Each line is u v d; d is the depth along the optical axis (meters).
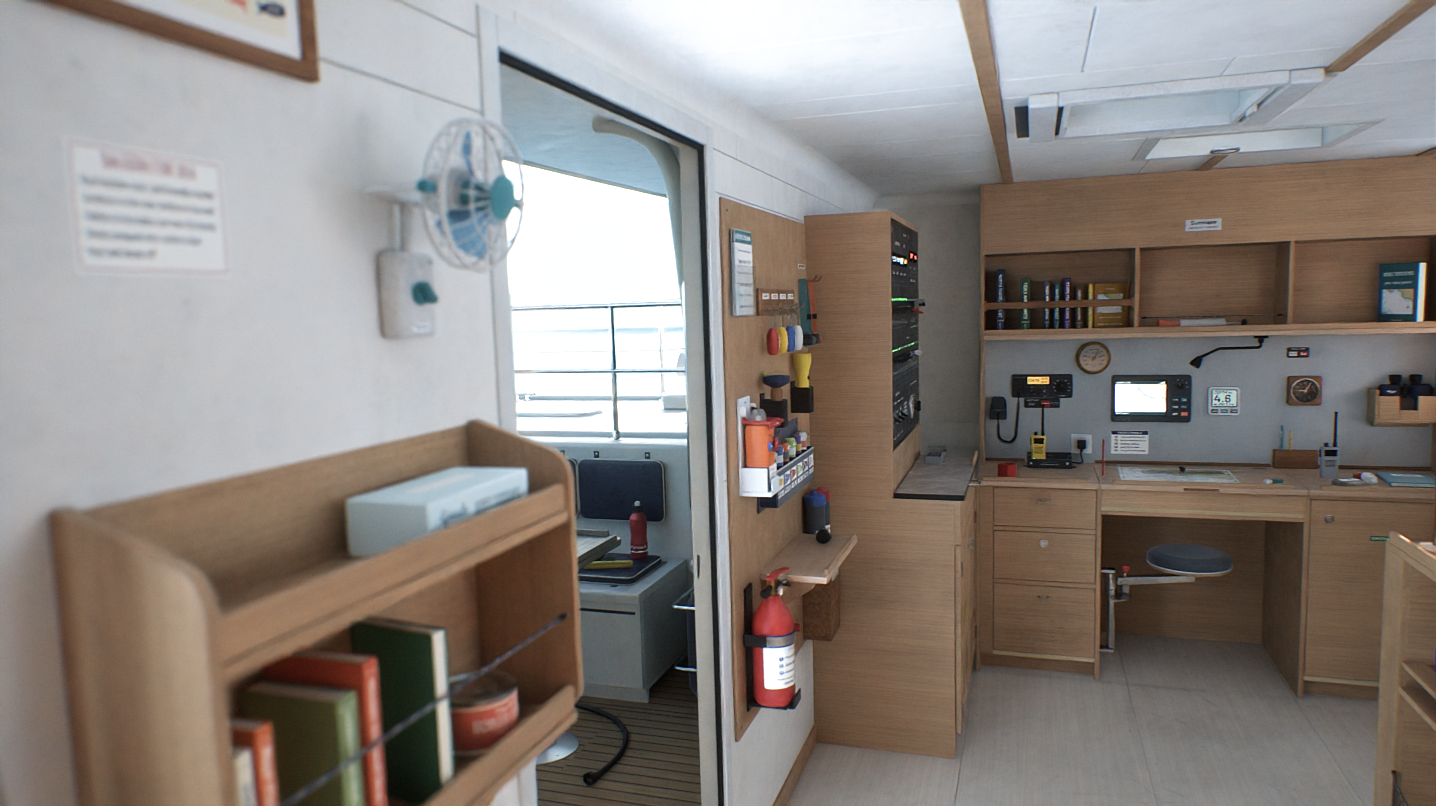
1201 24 1.735
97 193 0.757
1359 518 3.402
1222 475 3.731
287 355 0.951
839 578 3.193
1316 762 3.043
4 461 0.689
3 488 0.689
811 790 2.962
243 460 0.899
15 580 0.697
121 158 0.776
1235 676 3.744
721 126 2.273
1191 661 3.910
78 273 0.742
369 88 1.067
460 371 1.239
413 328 1.097
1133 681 3.725
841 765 3.117
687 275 2.211
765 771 2.679
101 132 0.760
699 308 2.211
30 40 0.706
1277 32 1.803
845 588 3.190
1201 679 3.725
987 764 3.094
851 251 3.060
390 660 1.009
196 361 0.847
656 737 3.350
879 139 2.850
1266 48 1.919
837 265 3.080
